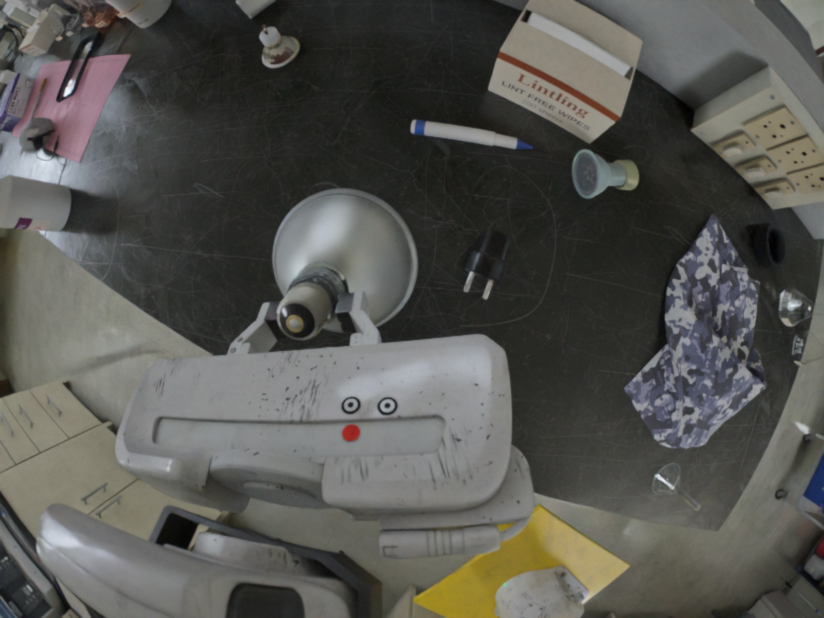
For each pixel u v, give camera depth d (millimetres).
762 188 285
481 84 322
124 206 354
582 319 341
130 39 327
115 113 341
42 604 396
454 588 540
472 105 325
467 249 340
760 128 209
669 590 1300
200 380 153
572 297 339
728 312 317
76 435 1067
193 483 113
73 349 1323
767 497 1215
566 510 1261
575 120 296
